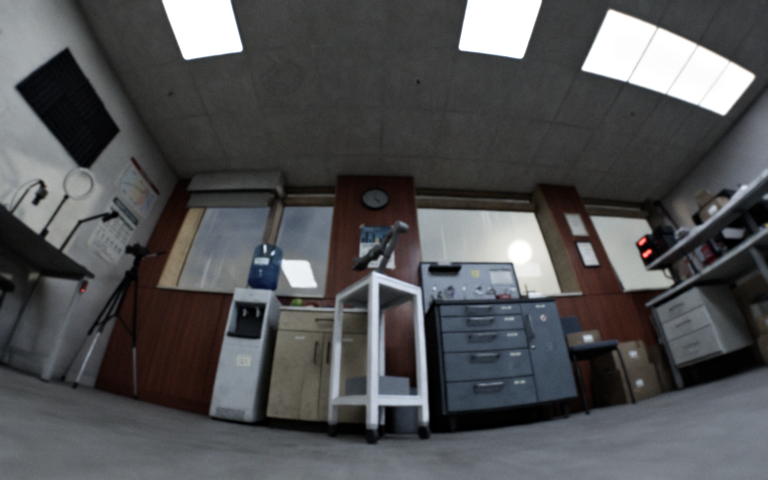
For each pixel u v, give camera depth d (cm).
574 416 151.9
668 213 323.3
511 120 259.3
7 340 117.3
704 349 131.3
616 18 161.3
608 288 249.8
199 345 218.0
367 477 50.5
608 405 173.7
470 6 175.0
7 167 119.1
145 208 270.7
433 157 305.5
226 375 170.2
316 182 341.3
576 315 235.1
